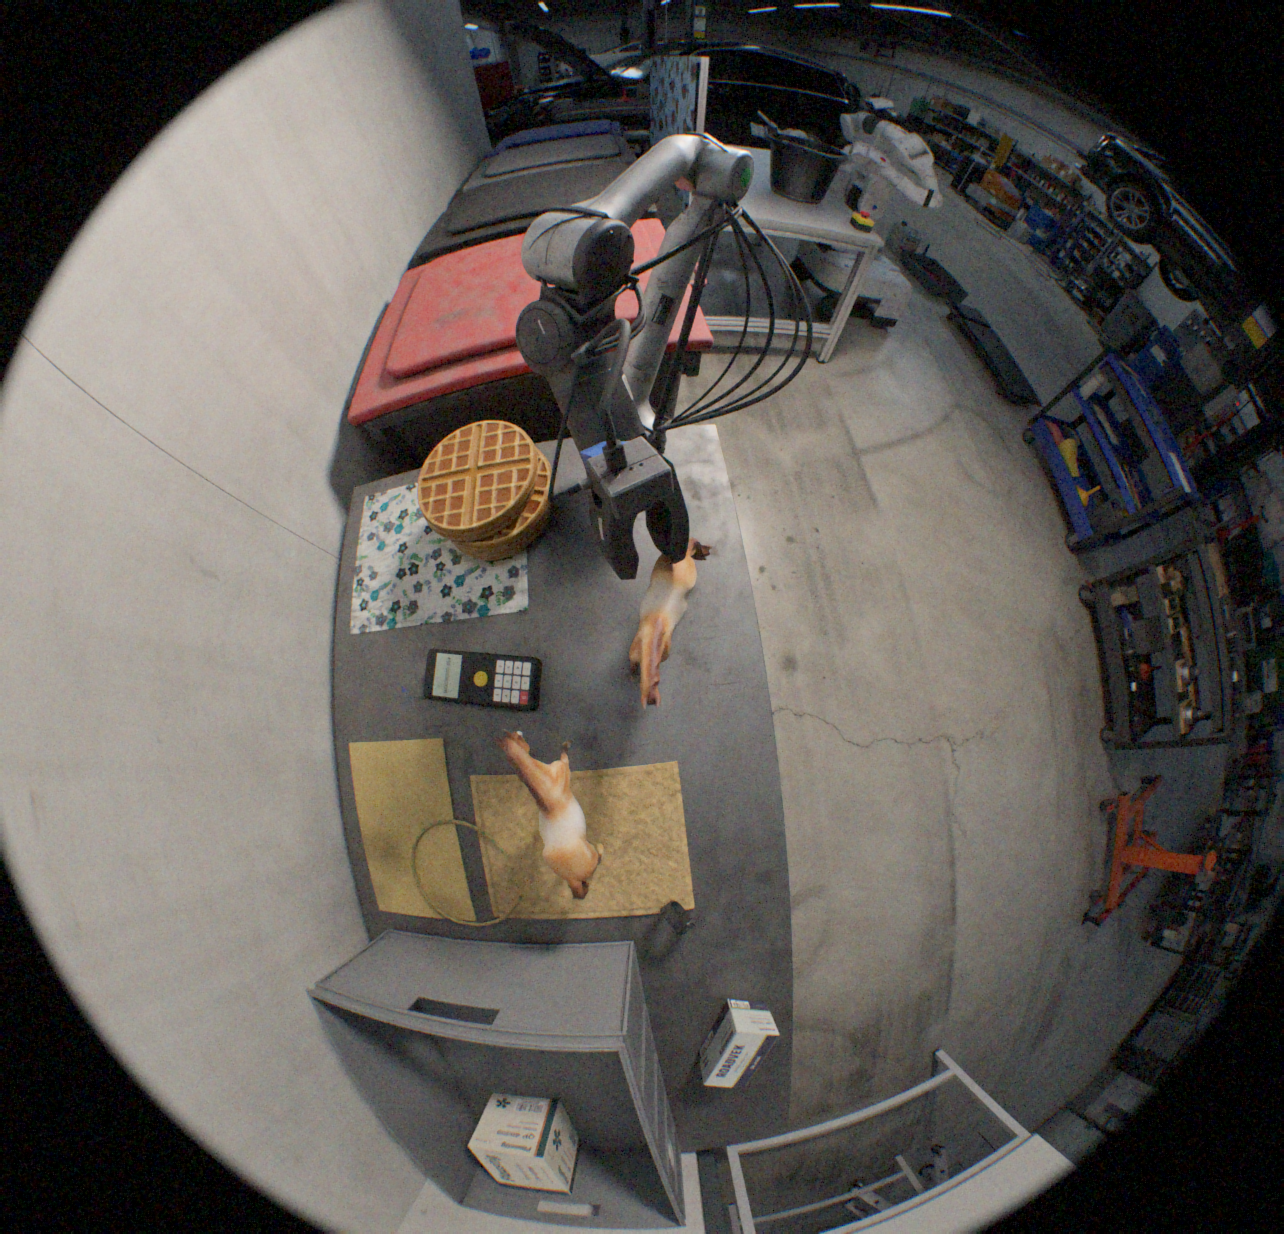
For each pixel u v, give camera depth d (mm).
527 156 818
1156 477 1696
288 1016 217
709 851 478
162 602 239
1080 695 1278
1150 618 1004
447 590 555
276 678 443
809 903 1141
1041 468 1570
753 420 1556
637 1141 321
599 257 209
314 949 340
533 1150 223
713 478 595
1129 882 966
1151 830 1030
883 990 1023
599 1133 327
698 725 515
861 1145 691
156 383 171
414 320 542
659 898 458
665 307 360
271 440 423
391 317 585
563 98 1466
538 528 541
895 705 1295
